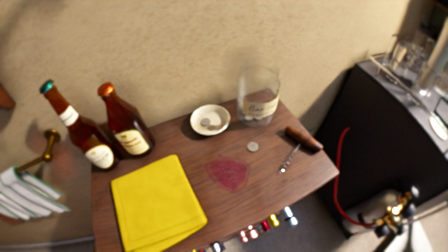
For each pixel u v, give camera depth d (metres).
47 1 0.134
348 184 0.762
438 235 0.592
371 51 0.582
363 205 0.557
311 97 0.636
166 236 0.253
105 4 0.193
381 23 0.468
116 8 0.207
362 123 0.603
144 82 0.328
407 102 0.405
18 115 0.211
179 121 0.423
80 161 0.390
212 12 0.280
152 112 0.392
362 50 0.549
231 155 0.359
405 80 0.490
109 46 0.245
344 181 0.788
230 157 0.355
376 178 0.578
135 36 0.256
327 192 0.953
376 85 0.488
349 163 0.730
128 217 0.271
